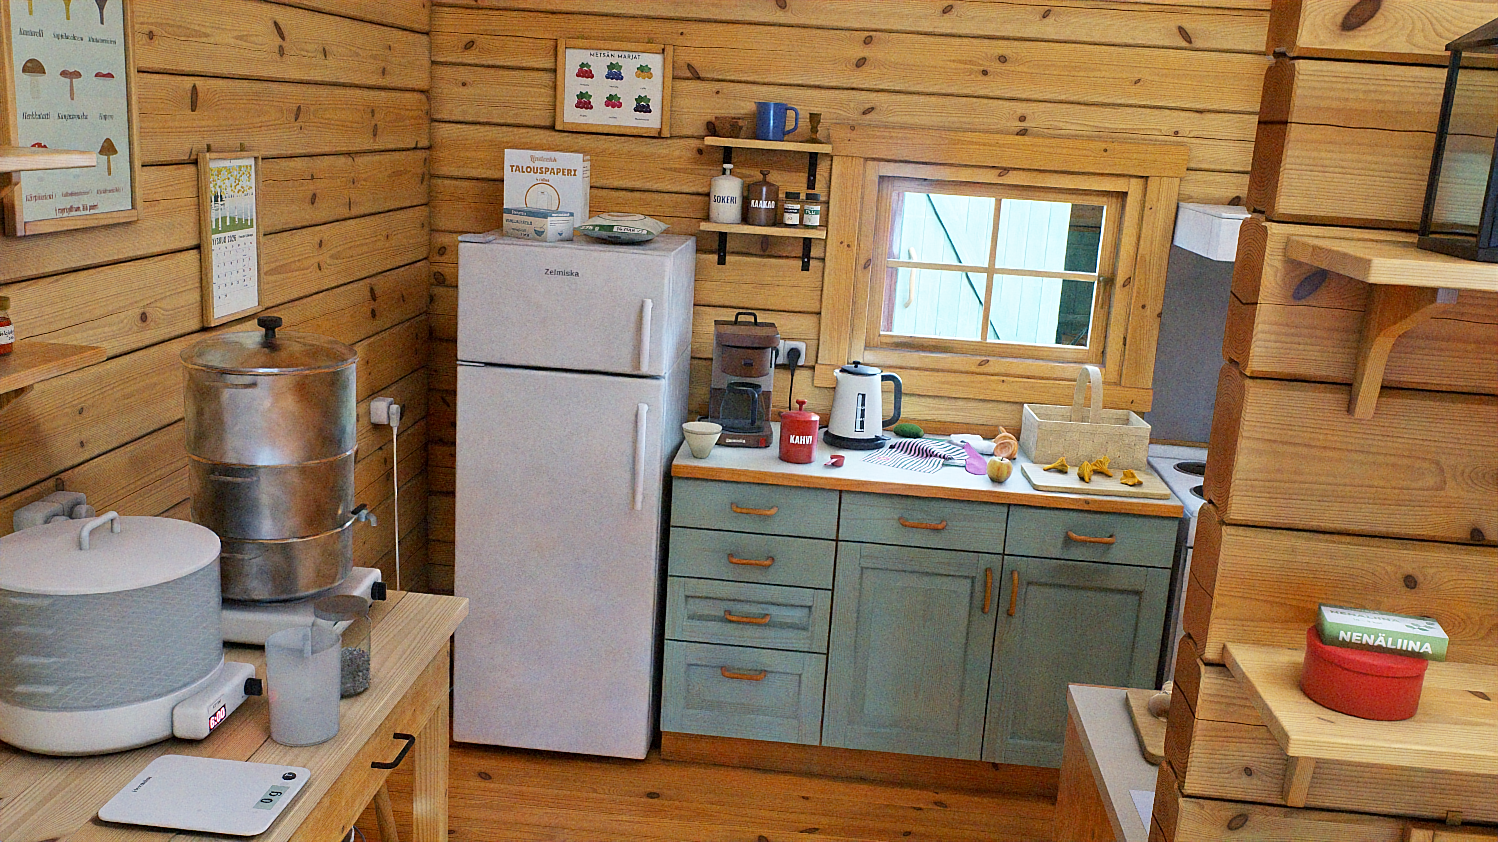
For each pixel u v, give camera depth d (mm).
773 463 3515
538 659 3587
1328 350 1374
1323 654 1294
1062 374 3904
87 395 2224
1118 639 3471
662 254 3373
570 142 3872
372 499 3653
